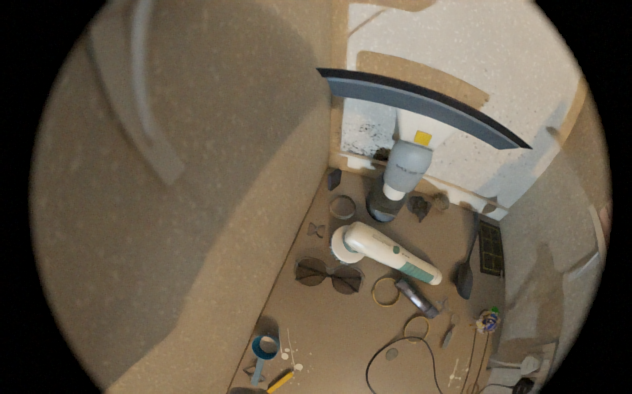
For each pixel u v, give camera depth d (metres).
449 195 0.405
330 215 0.409
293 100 0.198
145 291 0.062
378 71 0.257
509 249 0.284
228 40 0.073
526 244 0.215
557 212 0.112
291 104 0.197
